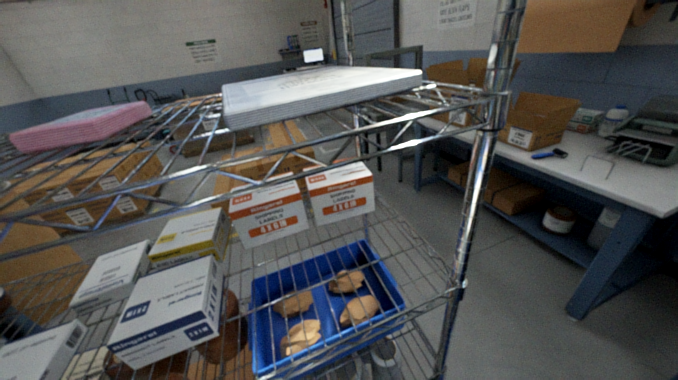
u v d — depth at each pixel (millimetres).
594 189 974
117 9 4500
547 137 1261
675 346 1102
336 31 5020
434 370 619
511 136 1346
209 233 530
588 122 1347
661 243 1340
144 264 549
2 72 4113
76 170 2491
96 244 2328
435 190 2402
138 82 5075
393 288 707
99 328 1546
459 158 2713
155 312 375
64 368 382
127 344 347
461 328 1280
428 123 1860
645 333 1159
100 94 4950
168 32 4890
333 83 321
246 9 5160
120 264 529
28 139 281
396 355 722
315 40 5882
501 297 1396
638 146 1064
